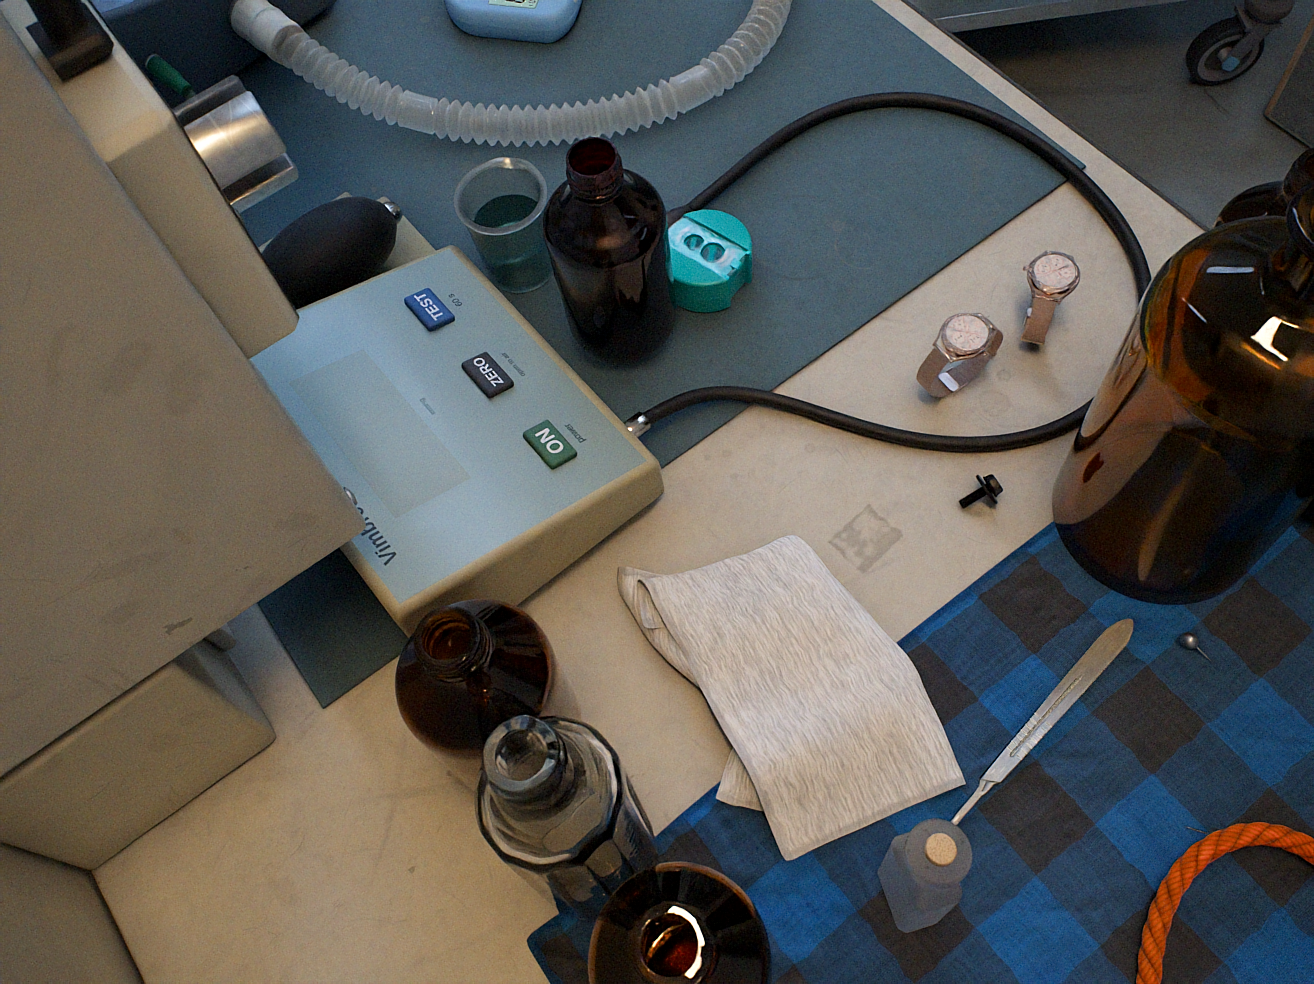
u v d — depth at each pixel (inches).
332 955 20.27
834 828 20.34
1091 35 76.45
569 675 22.19
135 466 14.54
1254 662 21.13
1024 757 20.72
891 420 24.13
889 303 25.38
